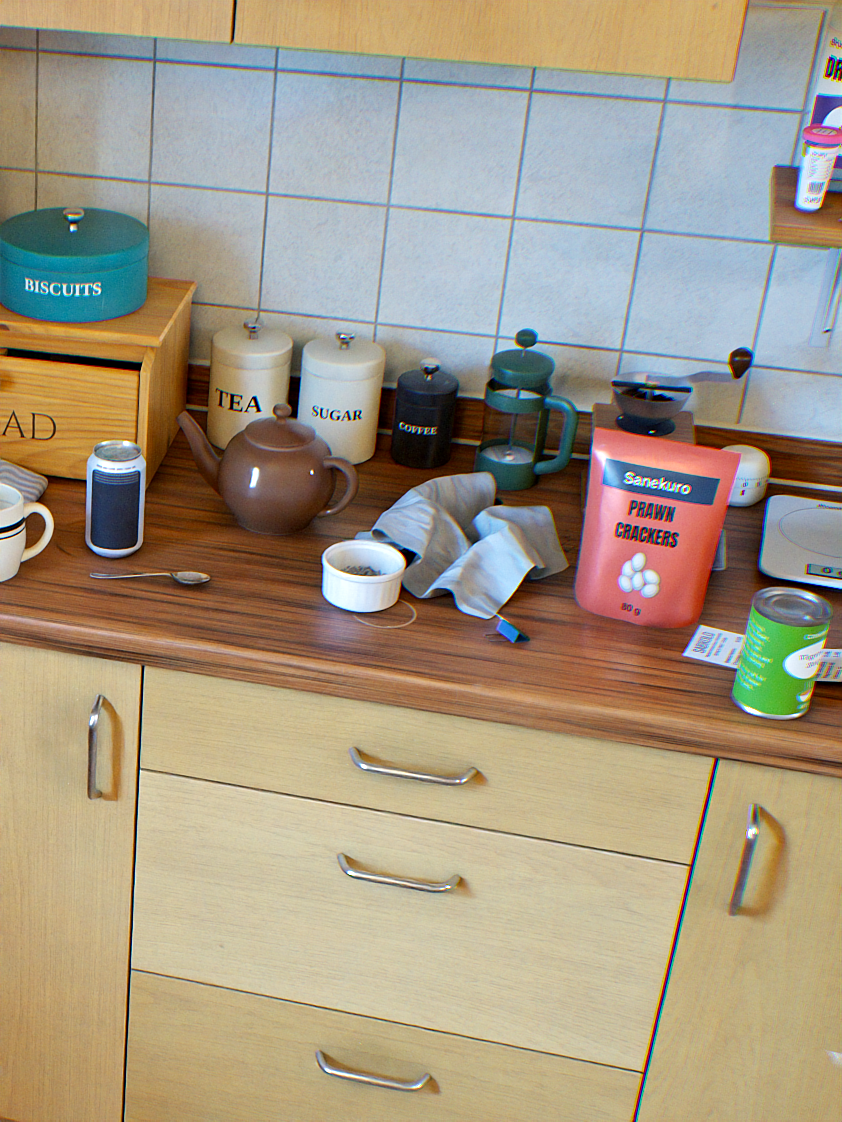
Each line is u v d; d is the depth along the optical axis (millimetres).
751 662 1989
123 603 2203
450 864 2196
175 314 2429
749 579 2251
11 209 2603
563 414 2503
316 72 2394
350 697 2105
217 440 2543
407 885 2189
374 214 2460
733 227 2337
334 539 2334
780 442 2437
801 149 2213
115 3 2111
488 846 2169
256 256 2533
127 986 2432
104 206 2562
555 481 2466
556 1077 2299
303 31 2066
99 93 2489
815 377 2395
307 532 2349
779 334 2383
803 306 2358
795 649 1956
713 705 2023
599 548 2147
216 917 2334
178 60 2438
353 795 2190
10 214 2607
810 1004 2145
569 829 2127
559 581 2247
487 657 2104
